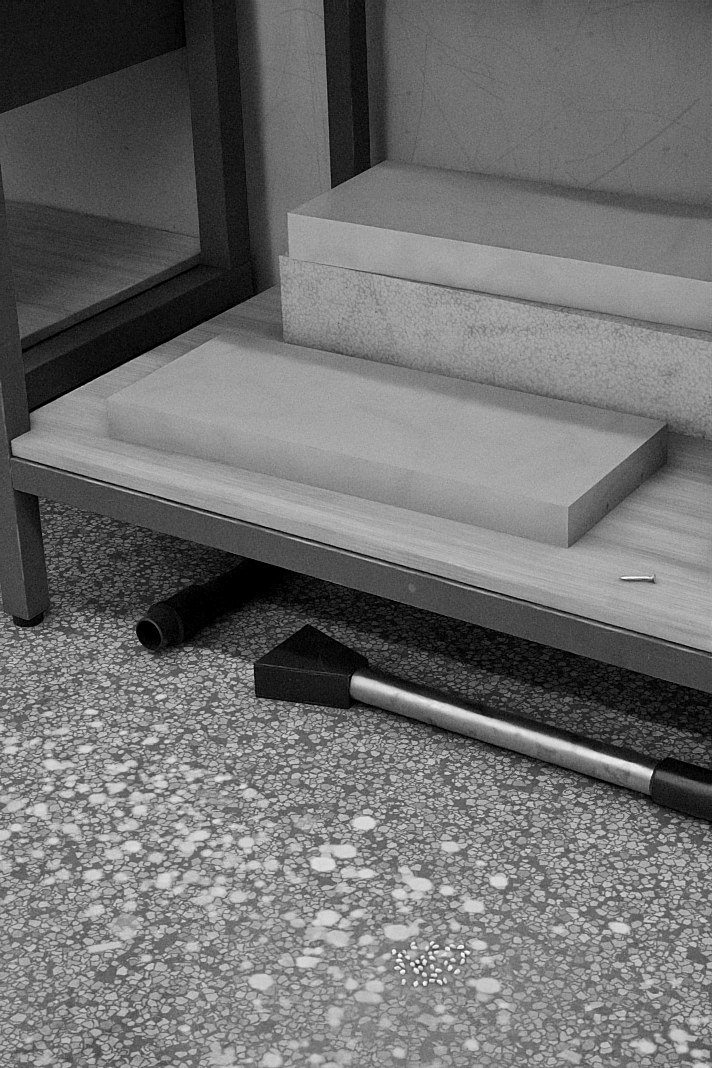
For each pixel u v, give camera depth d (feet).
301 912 5.777
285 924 5.733
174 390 6.892
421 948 5.622
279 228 8.875
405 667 6.909
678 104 7.613
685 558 6.026
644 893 5.799
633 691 6.728
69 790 6.344
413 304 7.169
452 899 5.805
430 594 6.120
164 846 6.073
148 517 6.661
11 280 6.739
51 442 6.885
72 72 7.883
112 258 8.736
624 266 6.722
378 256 7.185
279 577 7.488
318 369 7.006
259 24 8.522
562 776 6.317
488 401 6.725
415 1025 5.350
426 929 5.692
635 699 6.686
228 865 5.980
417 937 5.663
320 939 5.670
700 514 6.266
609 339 6.781
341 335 7.399
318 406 6.737
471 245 6.975
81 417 7.055
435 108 8.204
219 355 7.144
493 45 7.949
